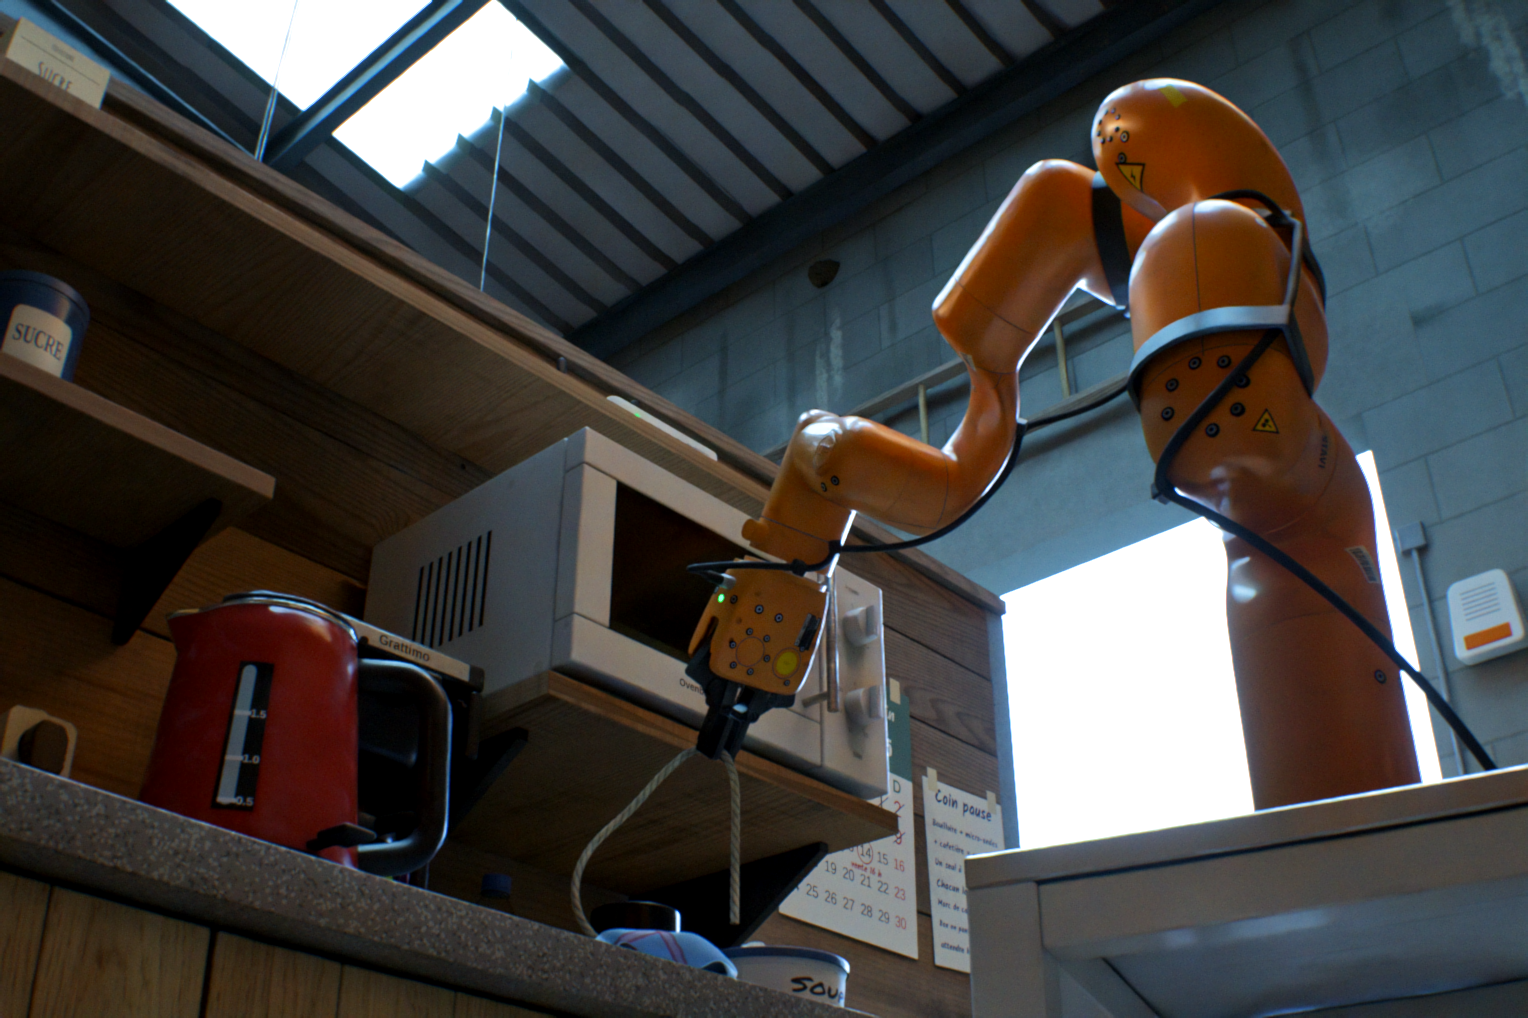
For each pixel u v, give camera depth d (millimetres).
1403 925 808
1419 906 670
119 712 1509
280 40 5912
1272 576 902
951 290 1255
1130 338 4890
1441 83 4426
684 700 1540
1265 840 690
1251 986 908
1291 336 876
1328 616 870
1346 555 897
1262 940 823
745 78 5843
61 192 1551
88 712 1484
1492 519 3839
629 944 1121
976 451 1335
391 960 965
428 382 1842
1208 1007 950
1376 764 825
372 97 5790
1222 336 897
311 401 1829
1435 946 846
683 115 5927
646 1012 1072
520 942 1010
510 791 1623
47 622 1483
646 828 1716
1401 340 4213
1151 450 914
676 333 6579
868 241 5951
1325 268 4478
